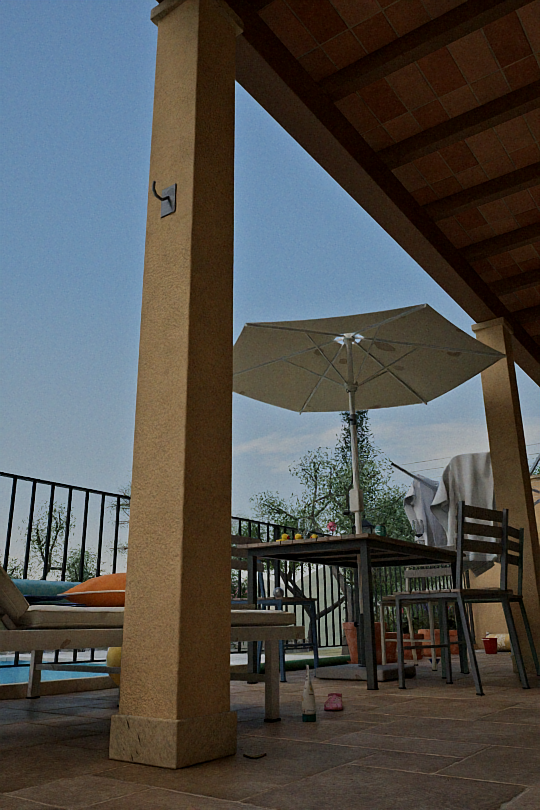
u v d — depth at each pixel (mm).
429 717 2248
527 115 3277
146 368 1898
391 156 3458
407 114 3269
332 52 2905
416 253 3944
